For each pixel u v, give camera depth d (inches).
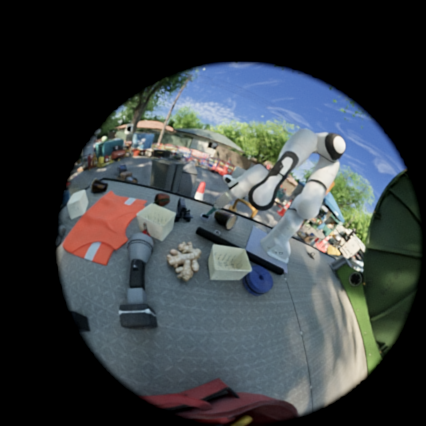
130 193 17.53
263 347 11.01
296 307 18.36
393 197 17.50
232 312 13.24
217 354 8.63
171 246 15.55
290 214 21.71
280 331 13.63
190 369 6.21
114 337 4.12
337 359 10.98
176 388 3.81
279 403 2.47
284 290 20.21
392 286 16.07
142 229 13.89
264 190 13.61
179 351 7.22
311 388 6.00
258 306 15.50
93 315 3.64
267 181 13.30
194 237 19.05
